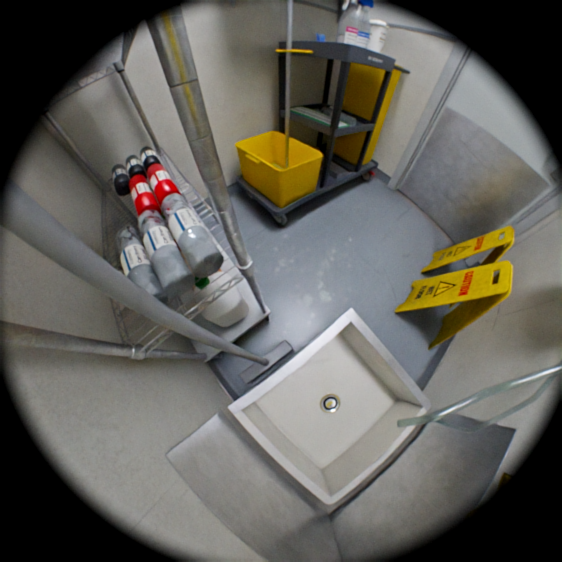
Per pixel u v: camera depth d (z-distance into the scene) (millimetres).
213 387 633
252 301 762
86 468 83
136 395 259
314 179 934
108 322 311
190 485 184
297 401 741
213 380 685
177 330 198
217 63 454
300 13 356
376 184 1388
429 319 925
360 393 749
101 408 164
